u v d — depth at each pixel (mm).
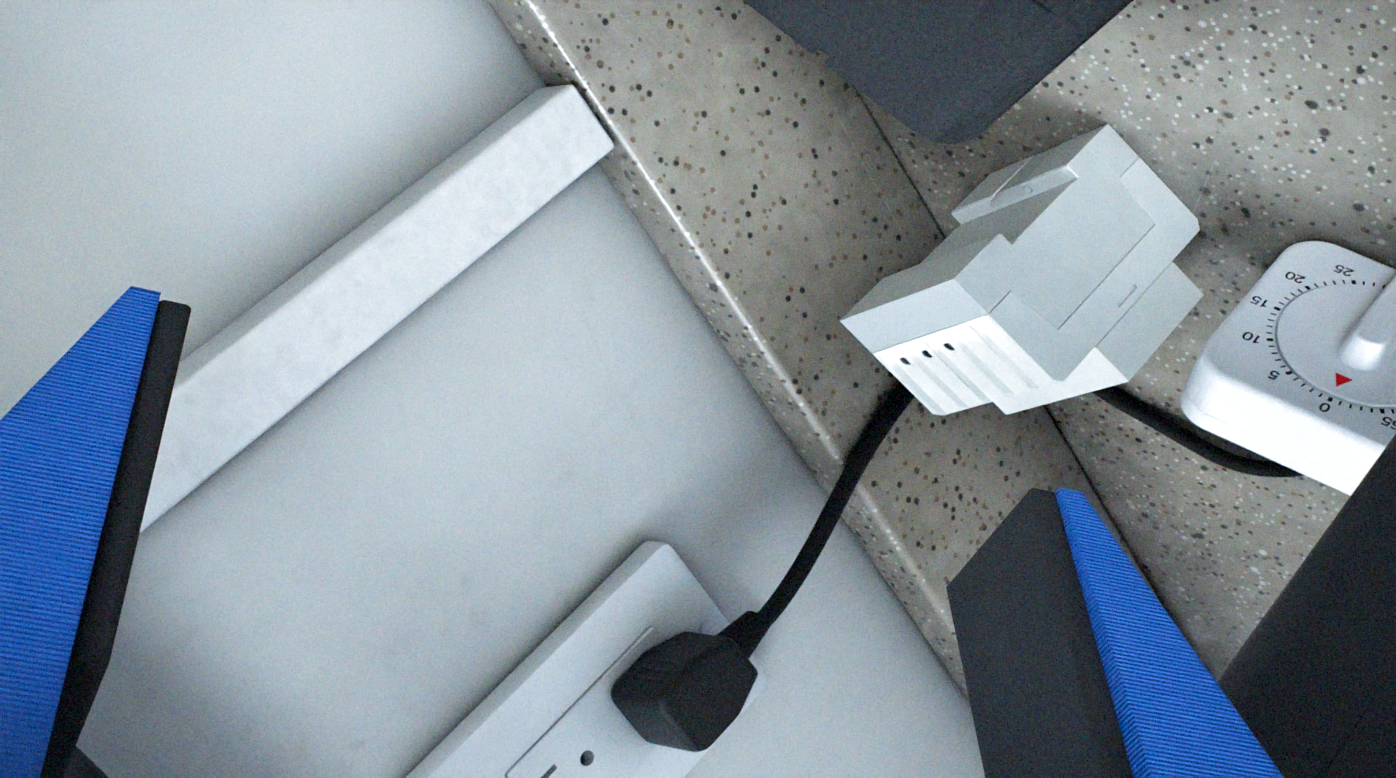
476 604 573
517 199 557
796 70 624
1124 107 587
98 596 106
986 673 141
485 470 575
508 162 555
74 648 103
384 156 550
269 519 529
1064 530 140
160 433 117
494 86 574
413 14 555
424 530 561
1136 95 581
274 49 527
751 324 615
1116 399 678
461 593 570
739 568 641
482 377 573
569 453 594
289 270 531
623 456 608
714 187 603
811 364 631
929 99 495
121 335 121
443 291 564
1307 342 552
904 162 657
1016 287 561
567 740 582
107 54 496
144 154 503
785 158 622
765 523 648
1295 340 552
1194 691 130
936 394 599
